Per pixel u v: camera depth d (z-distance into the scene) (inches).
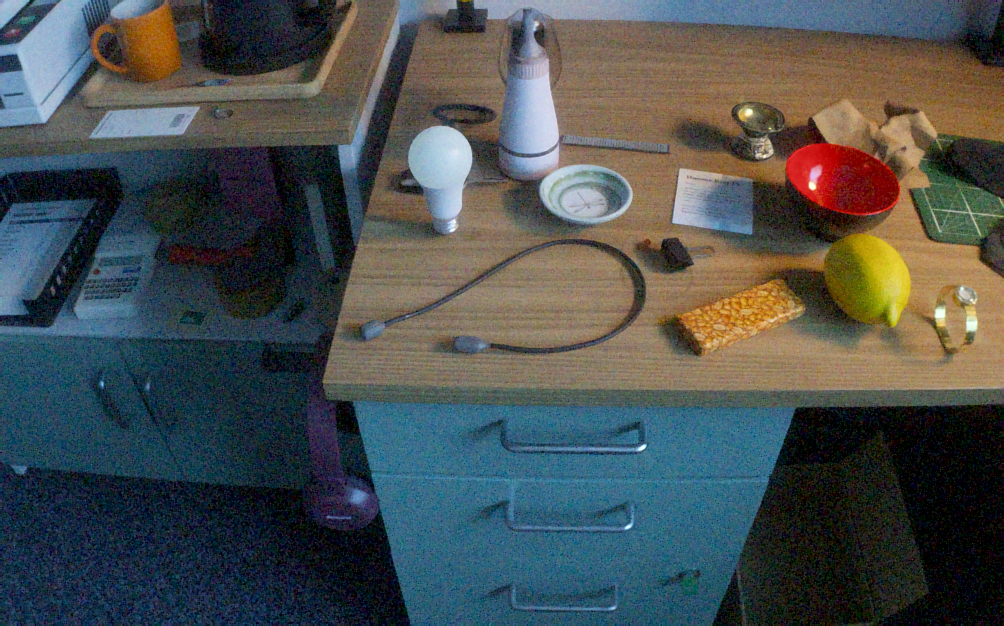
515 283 31.34
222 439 52.76
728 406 28.04
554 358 28.64
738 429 30.81
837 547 52.44
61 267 48.80
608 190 34.60
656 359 28.49
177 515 57.55
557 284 31.26
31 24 36.69
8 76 36.06
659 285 31.11
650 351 28.76
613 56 43.99
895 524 46.70
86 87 39.10
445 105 39.65
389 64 45.87
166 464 55.36
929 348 28.45
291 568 54.64
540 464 32.77
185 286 50.36
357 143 38.78
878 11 46.72
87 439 54.01
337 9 45.00
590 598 40.83
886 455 49.54
